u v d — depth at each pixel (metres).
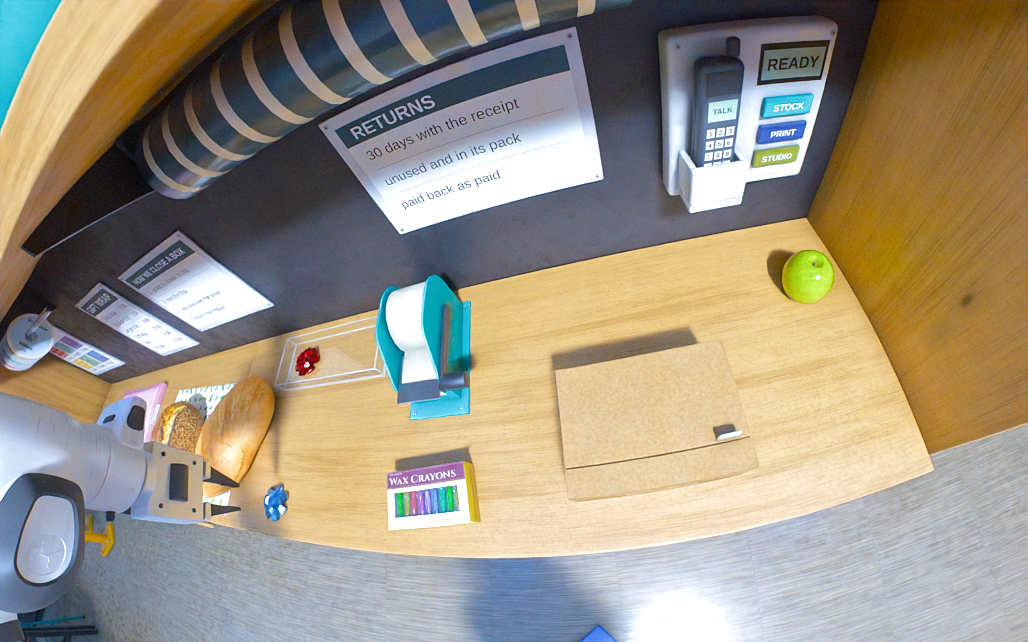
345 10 0.173
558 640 0.946
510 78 0.324
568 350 0.511
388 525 0.419
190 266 0.518
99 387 0.986
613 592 0.986
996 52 0.119
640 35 0.285
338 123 0.350
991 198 0.165
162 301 0.596
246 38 0.190
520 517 0.412
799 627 0.724
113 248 0.454
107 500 0.213
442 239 0.531
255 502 0.536
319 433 0.571
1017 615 0.414
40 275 0.471
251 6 0.166
